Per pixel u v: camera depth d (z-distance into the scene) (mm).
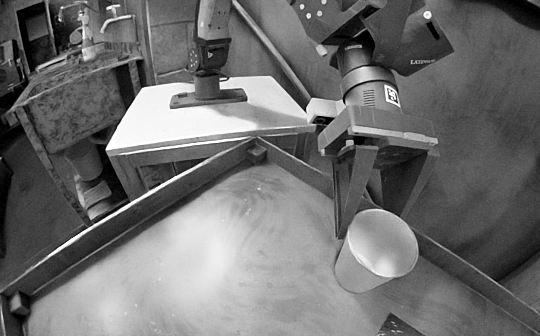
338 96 603
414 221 594
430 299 184
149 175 1178
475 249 451
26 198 1102
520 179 293
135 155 361
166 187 264
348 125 154
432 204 526
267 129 404
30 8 1208
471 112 350
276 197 305
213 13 320
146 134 371
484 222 403
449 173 455
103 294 172
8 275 624
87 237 194
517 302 125
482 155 361
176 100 470
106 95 717
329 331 170
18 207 1018
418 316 171
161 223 256
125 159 357
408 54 146
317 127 703
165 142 361
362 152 147
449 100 379
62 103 578
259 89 565
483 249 429
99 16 1107
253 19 657
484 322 141
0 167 1318
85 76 596
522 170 285
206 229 257
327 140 193
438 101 405
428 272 212
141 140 355
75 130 671
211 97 470
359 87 180
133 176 387
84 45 750
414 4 118
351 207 173
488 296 162
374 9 159
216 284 204
